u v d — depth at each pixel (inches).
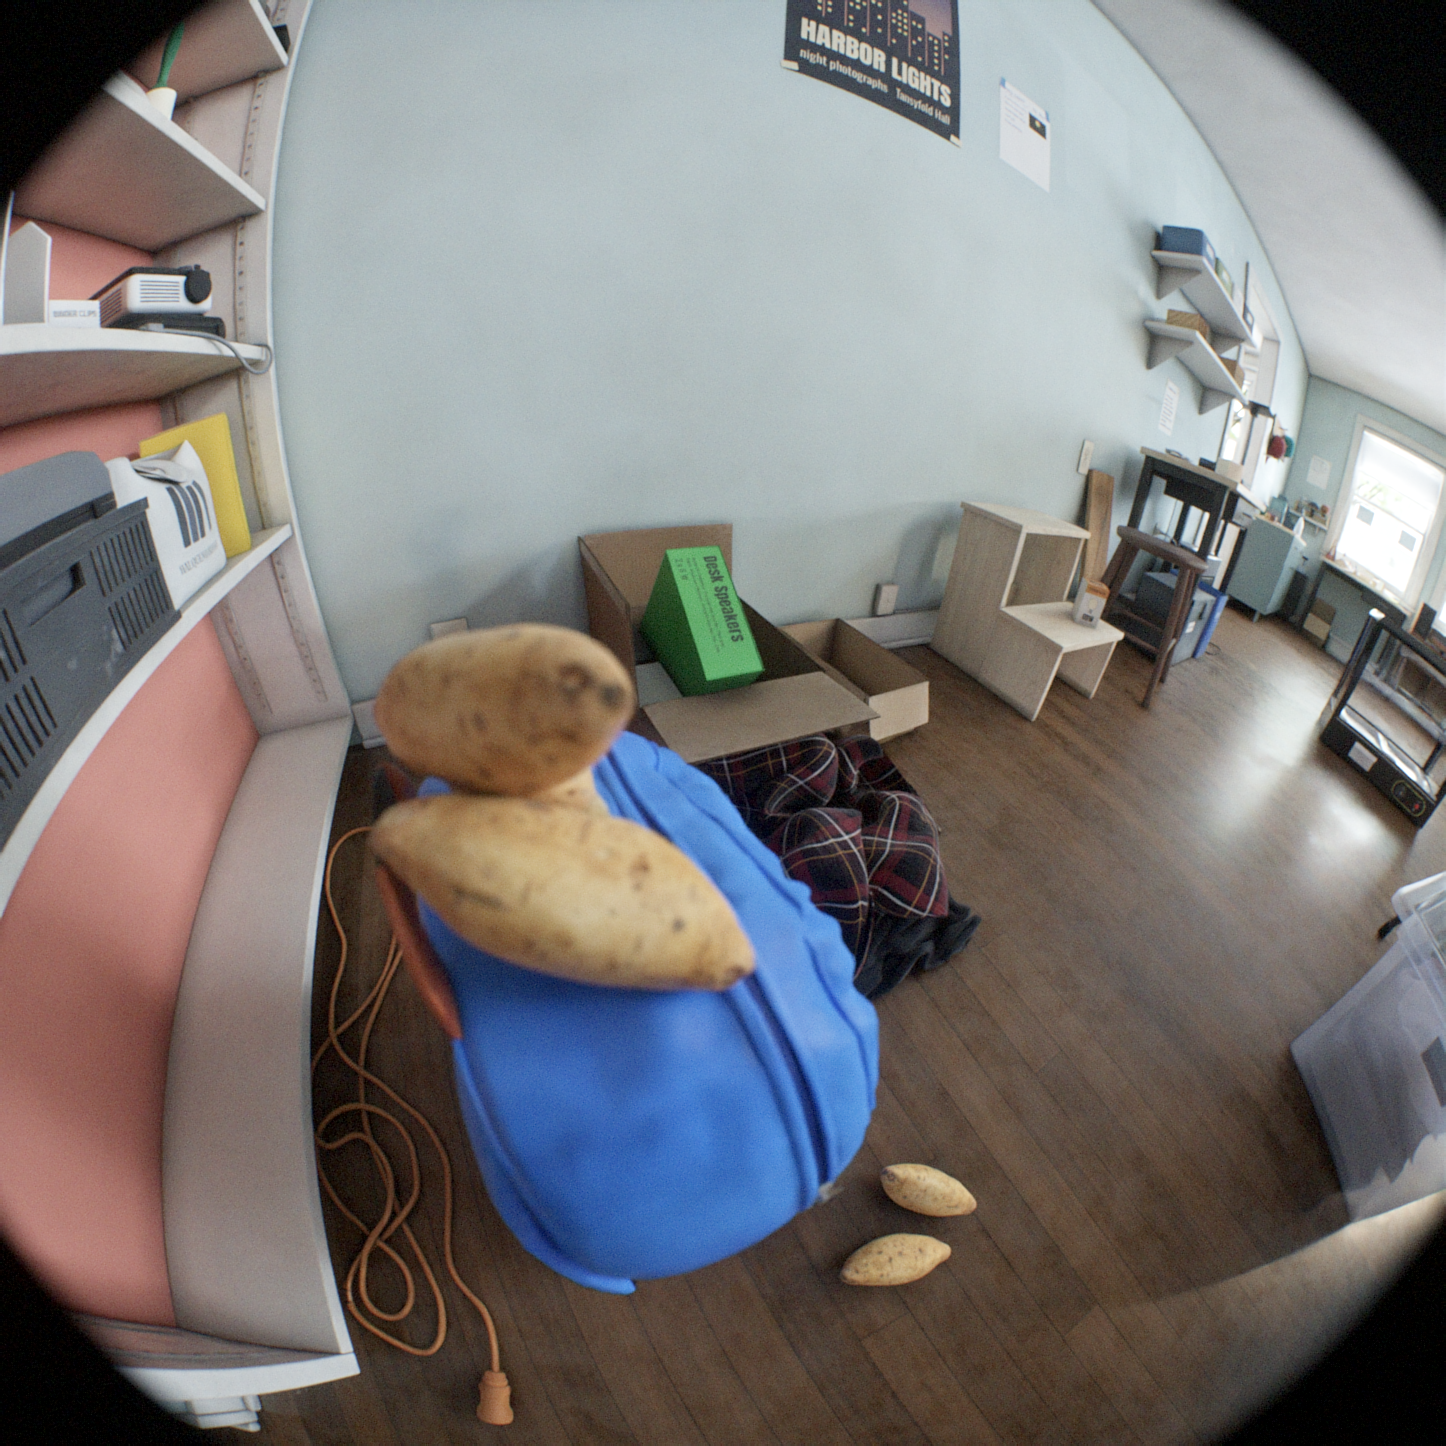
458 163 15.77
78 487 6.20
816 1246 12.60
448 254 19.44
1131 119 19.72
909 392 36.84
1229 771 37.60
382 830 4.50
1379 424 54.21
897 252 28.60
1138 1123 14.47
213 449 15.18
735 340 29.70
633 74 14.90
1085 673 47.04
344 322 19.10
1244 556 92.11
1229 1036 16.67
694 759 22.74
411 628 32.12
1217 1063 15.62
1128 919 24.70
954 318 33.69
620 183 20.26
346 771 32.04
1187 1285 6.59
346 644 30.35
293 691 29.20
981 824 31.82
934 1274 11.02
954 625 49.42
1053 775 36.35
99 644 7.71
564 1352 8.35
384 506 26.82
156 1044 10.51
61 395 5.74
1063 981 21.85
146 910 13.20
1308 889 23.99
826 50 15.51
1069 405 44.05
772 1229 5.45
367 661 31.76
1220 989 19.33
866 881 21.85
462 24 8.40
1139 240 32.15
